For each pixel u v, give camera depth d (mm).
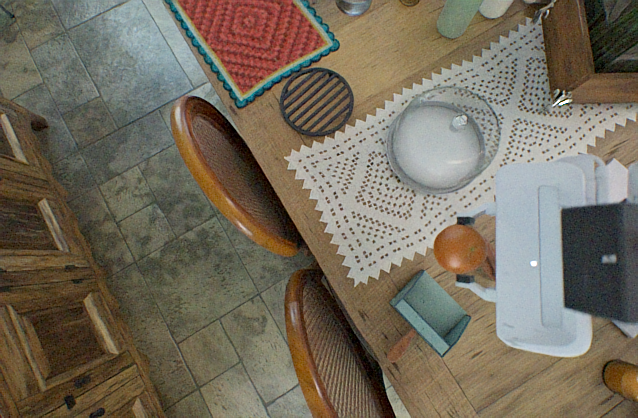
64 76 1547
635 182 210
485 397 571
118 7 1615
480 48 696
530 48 692
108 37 1585
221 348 1320
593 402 569
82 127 1501
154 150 1479
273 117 669
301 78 685
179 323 1339
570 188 268
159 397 1165
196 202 1433
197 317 1343
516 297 288
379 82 683
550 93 648
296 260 1385
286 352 1317
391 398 1283
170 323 1339
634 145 654
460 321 588
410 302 597
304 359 431
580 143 653
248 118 669
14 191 1077
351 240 619
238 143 796
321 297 761
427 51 695
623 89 590
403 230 625
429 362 581
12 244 969
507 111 666
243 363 1311
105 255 1393
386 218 627
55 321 953
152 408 1105
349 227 624
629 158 649
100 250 1397
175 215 1423
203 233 1408
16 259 949
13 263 933
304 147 656
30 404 762
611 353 583
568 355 253
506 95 675
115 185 1449
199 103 611
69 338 964
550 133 658
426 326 551
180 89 1534
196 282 1370
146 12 1609
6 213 1008
